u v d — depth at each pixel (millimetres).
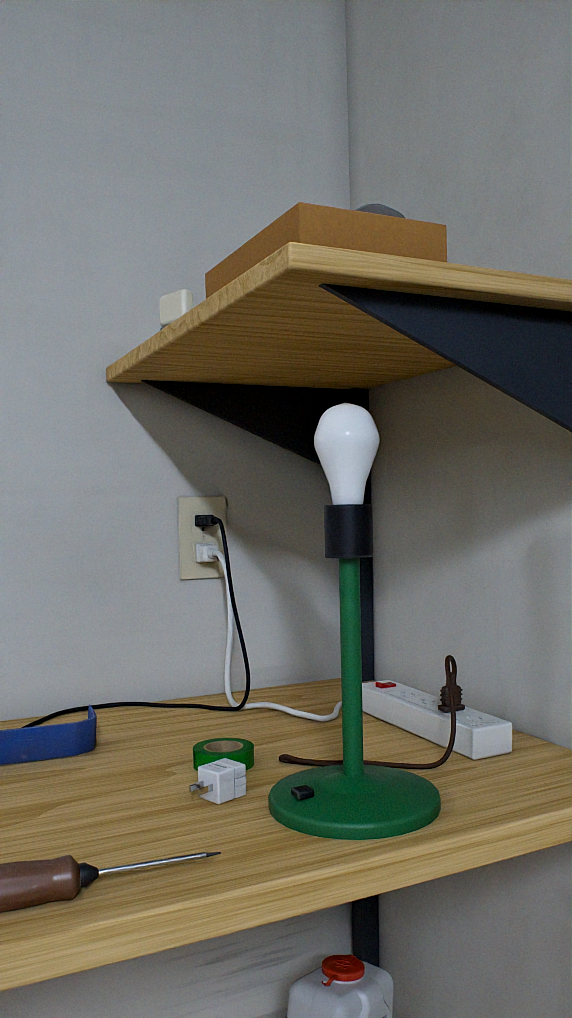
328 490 1219
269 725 971
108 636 1078
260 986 1177
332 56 1217
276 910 568
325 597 1218
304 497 1202
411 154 1082
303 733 934
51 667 1046
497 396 944
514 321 689
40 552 1039
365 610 1196
